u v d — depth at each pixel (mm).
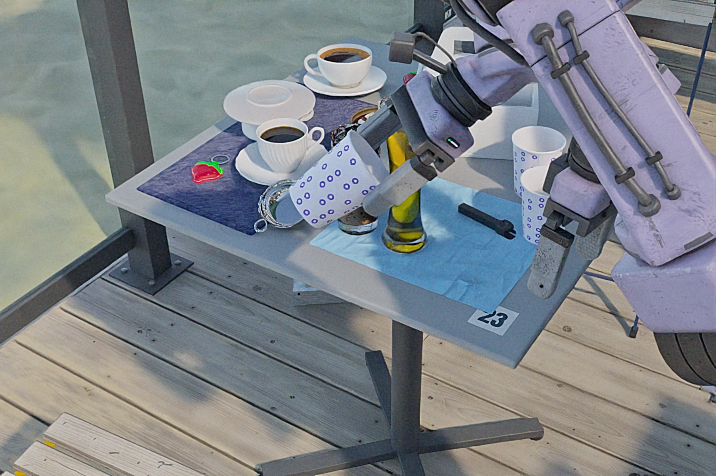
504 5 546
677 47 3555
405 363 1750
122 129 2173
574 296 2368
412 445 1893
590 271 2449
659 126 542
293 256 1301
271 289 2409
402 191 962
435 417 2041
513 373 2148
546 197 1248
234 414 2056
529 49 546
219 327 2291
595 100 547
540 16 539
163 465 1347
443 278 1256
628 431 2001
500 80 914
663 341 613
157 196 1422
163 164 1505
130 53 2096
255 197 1416
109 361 2199
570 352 2201
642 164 550
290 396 2099
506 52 577
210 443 1991
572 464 1930
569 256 1292
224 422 2038
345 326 2289
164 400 2094
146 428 2027
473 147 1497
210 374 2159
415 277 1258
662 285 573
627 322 2286
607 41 535
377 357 2150
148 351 2231
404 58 912
